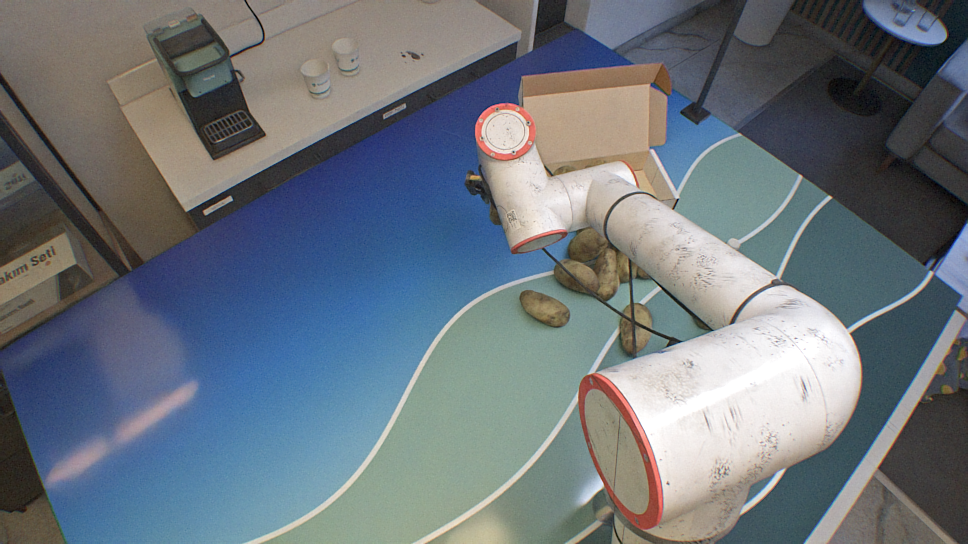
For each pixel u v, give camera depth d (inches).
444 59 59.15
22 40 44.82
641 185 50.46
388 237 46.77
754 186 50.91
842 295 44.31
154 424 37.38
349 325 42.11
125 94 54.11
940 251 81.95
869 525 65.48
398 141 53.15
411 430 37.72
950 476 68.51
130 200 63.82
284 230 47.01
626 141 48.82
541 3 72.18
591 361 40.80
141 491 34.80
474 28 62.54
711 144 53.91
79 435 36.68
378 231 47.10
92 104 53.27
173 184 48.71
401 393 39.19
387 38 61.21
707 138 54.37
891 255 46.76
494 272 45.01
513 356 40.93
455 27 62.59
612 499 16.63
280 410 38.27
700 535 15.40
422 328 42.09
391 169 51.10
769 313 17.05
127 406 38.02
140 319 41.96
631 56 118.31
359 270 44.89
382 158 51.86
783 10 113.56
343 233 46.93
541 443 37.37
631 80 46.24
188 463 35.98
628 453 14.48
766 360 14.62
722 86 113.58
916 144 89.99
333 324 42.13
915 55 109.36
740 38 122.85
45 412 37.47
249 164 50.15
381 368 40.22
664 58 118.33
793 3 113.38
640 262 24.28
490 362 40.64
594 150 48.62
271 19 59.72
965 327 74.67
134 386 38.89
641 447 13.57
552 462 36.66
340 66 56.32
